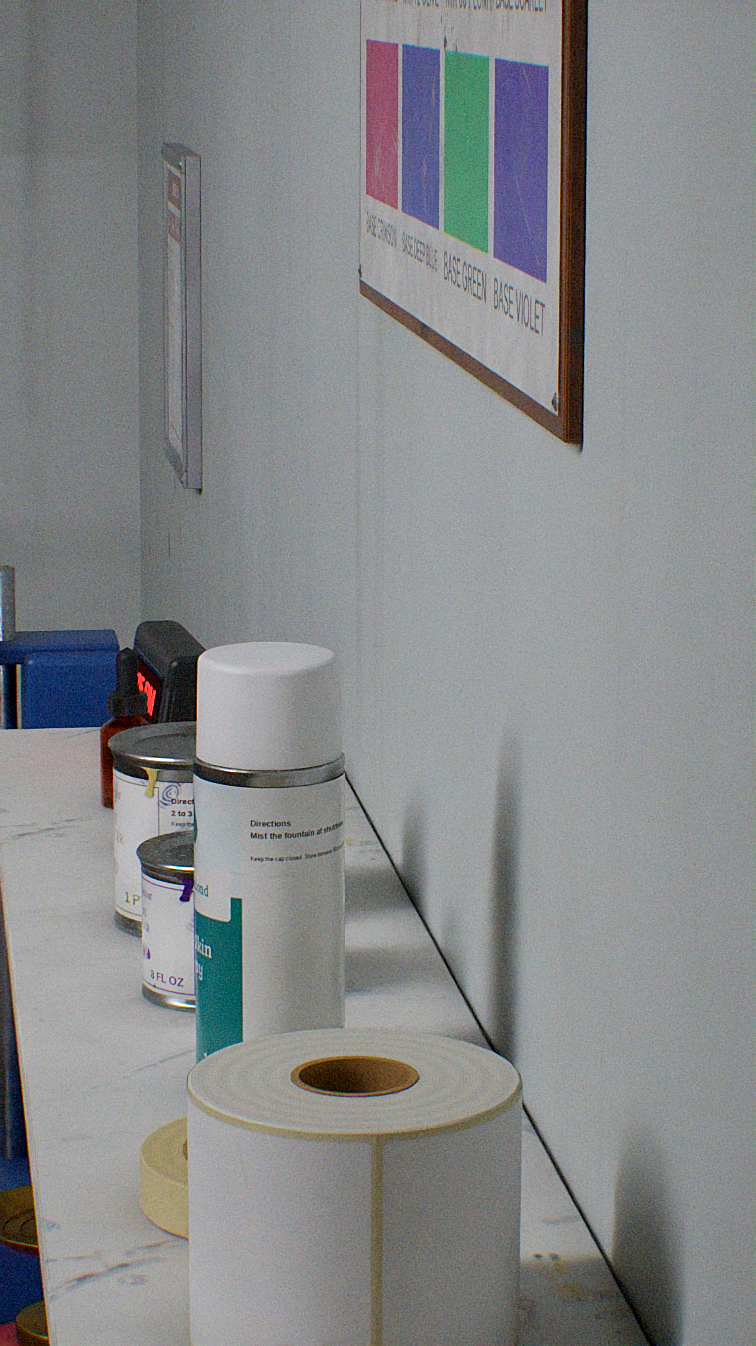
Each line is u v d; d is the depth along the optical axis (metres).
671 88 1.188
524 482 1.502
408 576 1.869
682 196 1.177
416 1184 1.188
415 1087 1.227
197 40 3.175
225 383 2.958
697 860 1.180
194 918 1.650
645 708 1.261
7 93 4.035
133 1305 1.293
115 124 4.060
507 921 1.574
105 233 4.084
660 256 1.215
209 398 3.125
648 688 1.254
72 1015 1.654
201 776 1.505
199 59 3.157
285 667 1.483
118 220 4.083
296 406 2.404
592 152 1.331
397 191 1.813
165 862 1.652
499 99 1.489
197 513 3.291
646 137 1.232
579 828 1.394
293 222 2.396
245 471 2.793
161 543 3.798
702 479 1.159
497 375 1.517
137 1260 1.339
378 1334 1.195
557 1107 1.458
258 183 2.635
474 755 1.658
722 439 1.128
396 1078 1.252
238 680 1.483
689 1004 1.198
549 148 1.375
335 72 2.138
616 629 1.310
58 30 4.028
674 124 1.185
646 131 1.232
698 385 1.161
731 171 1.104
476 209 1.558
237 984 1.509
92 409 4.125
